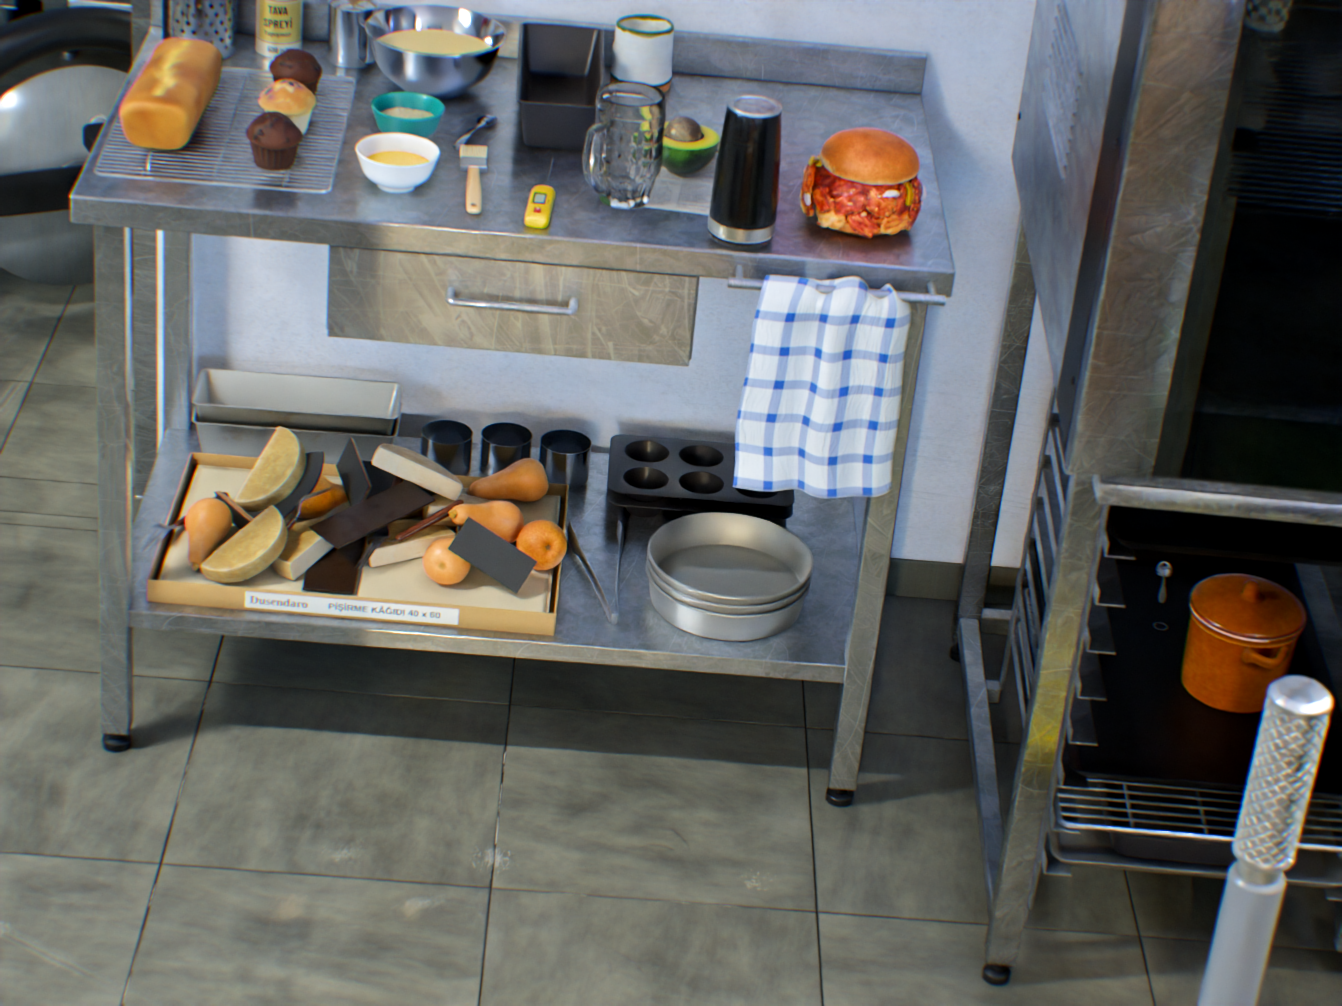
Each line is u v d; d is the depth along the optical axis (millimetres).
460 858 3884
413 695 4222
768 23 4124
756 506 4253
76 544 4506
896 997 3711
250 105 3878
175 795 3949
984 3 4109
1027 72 4027
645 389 4423
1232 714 3814
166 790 3957
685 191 3760
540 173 3768
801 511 4334
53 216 5101
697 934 3787
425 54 3868
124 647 3937
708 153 3773
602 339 3680
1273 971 3835
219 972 3627
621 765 4114
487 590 4005
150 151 3663
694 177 3805
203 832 3881
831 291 3576
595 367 4403
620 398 4431
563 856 3910
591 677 4310
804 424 3654
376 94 3956
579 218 3651
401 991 3628
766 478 3692
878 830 4034
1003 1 4108
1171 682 3871
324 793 3986
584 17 4119
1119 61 3213
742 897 3868
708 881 3892
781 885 3899
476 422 4452
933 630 4524
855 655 3945
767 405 3641
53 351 5074
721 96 4075
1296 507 3310
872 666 3954
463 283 3639
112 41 4955
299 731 4112
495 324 3669
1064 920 3890
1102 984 3775
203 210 3575
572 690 4274
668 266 3615
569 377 4412
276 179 3620
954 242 4298
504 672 4299
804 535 4270
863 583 3887
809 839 3999
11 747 4012
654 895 3853
